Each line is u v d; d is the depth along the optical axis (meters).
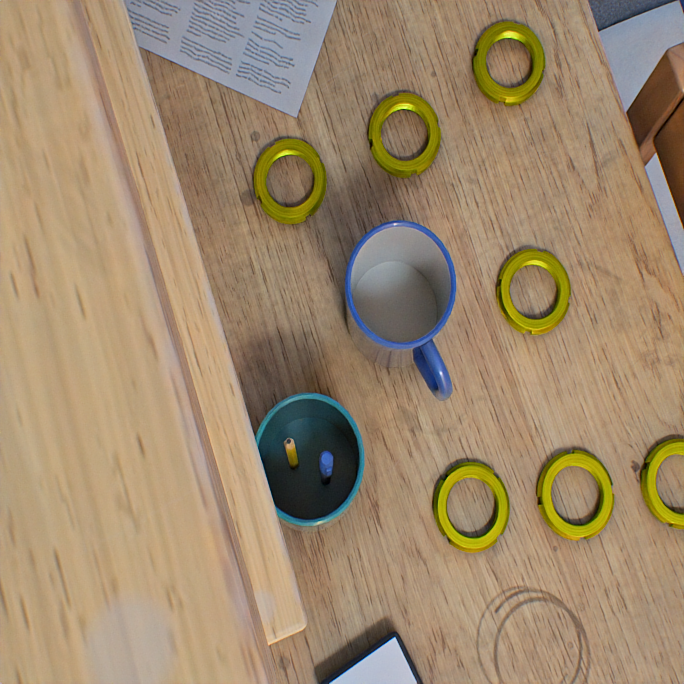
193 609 0.147
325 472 0.812
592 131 0.977
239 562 0.153
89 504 0.149
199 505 0.149
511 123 0.977
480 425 0.938
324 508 0.919
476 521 0.926
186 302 0.479
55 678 0.146
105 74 0.492
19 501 0.149
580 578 0.922
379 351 0.881
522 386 0.943
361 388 0.940
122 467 0.150
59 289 0.153
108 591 0.147
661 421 0.942
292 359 0.942
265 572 0.463
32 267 0.153
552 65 0.985
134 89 0.492
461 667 0.909
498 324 0.951
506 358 0.947
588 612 0.918
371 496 0.927
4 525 0.148
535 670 0.910
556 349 0.949
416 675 0.886
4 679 0.145
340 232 0.959
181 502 0.149
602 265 0.960
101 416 0.151
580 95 0.982
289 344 0.944
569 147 0.975
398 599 0.915
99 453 0.150
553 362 0.947
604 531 0.928
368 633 0.911
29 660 0.146
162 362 0.152
